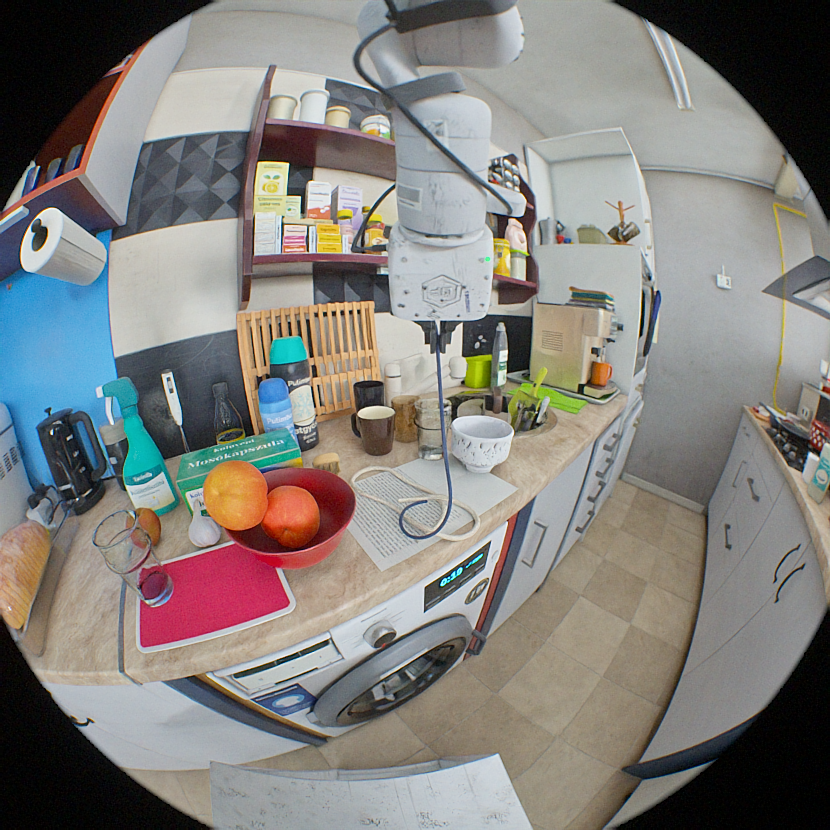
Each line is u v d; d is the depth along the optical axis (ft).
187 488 1.083
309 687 1.049
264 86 0.870
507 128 2.981
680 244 3.544
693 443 4.469
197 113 0.878
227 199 1.519
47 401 0.874
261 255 1.421
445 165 0.445
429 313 0.904
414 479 1.751
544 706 1.868
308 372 1.980
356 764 1.295
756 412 2.550
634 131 2.238
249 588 0.900
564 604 3.348
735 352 3.170
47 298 0.664
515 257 3.392
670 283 4.140
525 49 1.230
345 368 2.646
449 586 1.480
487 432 1.965
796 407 1.807
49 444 0.732
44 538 0.465
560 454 1.982
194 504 1.099
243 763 0.903
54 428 0.775
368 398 2.189
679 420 4.742
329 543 0.957
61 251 0.401
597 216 3.514
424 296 0.837
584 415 2.740
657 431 5.295
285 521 1.000
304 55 1.029
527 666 2.498
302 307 2.190
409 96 0.297
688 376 4.364
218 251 1.662
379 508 1.485
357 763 1.310
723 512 2.938
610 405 3.055
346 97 1.601
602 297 2.951
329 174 1.949
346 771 1.049
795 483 0.819
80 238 0.527
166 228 1.293
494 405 2.293
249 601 0.839
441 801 0.300
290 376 1.860
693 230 3.102
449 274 0.756
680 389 4.604
